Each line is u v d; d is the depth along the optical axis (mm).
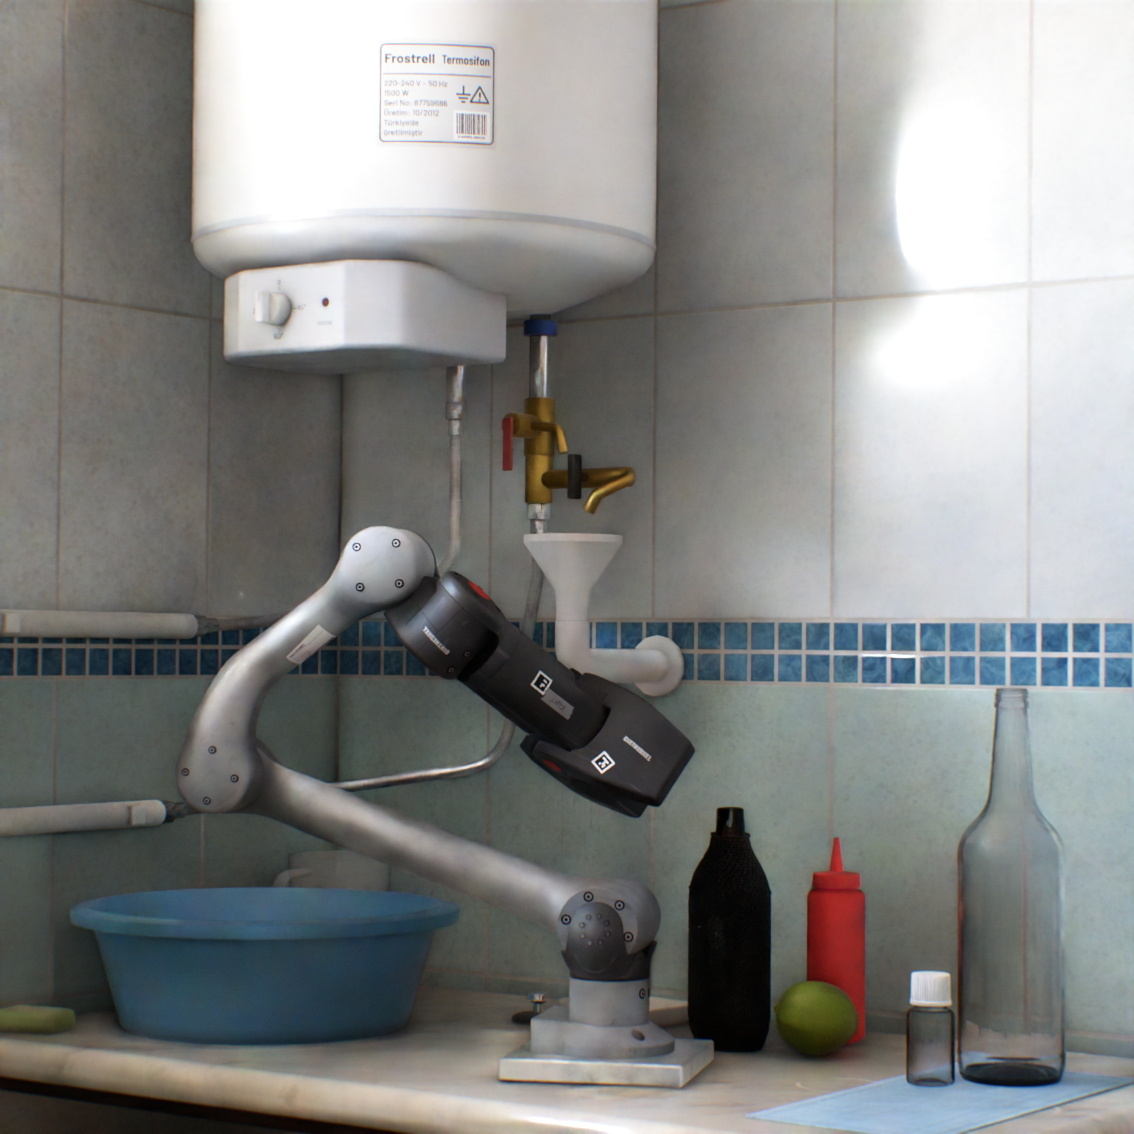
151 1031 2371
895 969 2465
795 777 2533
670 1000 2530
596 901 2162
